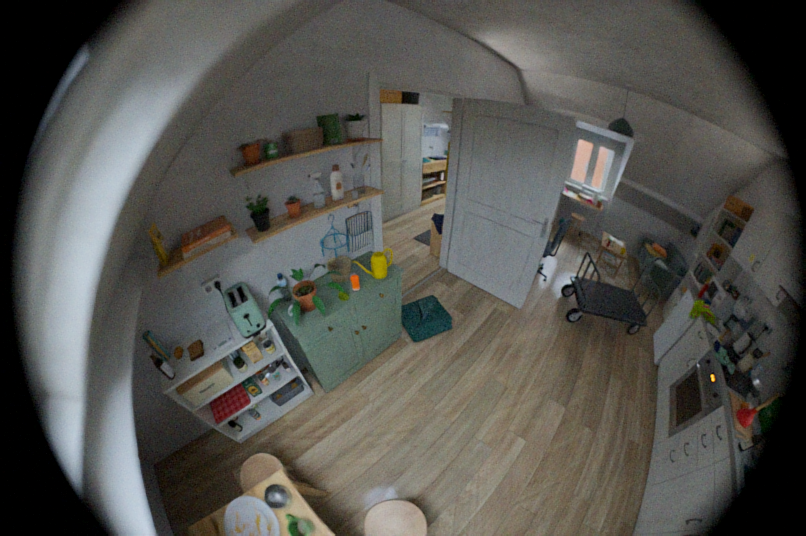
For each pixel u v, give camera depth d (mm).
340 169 1389
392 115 3122
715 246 1379
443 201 5027
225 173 876
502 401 1688
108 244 170
